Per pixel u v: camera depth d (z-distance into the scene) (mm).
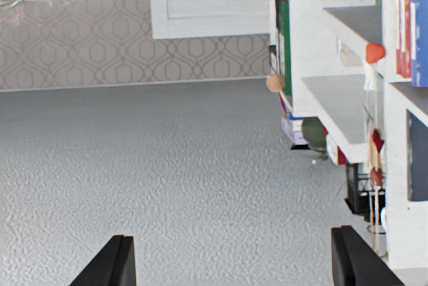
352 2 4221
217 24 6504
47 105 6252
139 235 3894
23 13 6649
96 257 234
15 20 6654
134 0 6665
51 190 4519
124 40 6707
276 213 4069
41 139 5429
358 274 214
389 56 2469
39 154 5130
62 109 6123
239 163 4798
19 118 5940
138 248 3757
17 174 4795
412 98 2290
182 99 6242
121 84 6748
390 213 2537
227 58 6756
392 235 2547
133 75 6749
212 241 3792
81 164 4912
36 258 3710
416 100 2269
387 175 2520
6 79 6718
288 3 4233
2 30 6662
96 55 6716
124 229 3969
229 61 6760
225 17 6499
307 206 4136
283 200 4226
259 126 5483
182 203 4250
